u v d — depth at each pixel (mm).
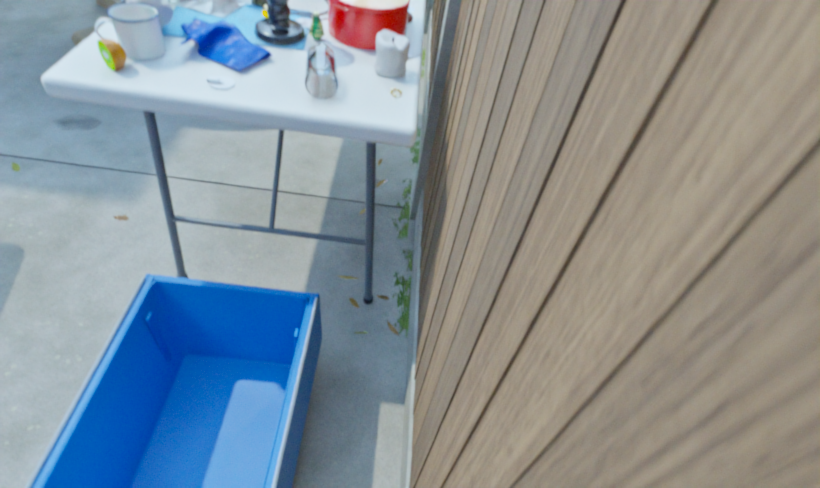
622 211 265
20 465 1113
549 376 338
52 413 1199
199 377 1308
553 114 399
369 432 1276
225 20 1128
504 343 455
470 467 534
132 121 2024
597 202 291
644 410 220
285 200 1829
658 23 249
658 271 222
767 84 171
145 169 1838
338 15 1094
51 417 1193
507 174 535
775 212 162
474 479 508
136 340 1091
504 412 434
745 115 180
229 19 1134
